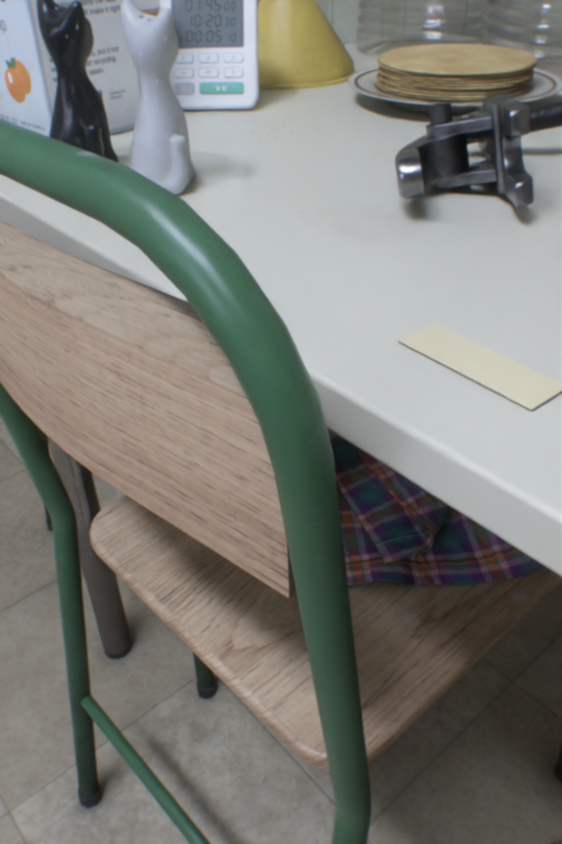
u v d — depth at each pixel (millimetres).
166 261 231
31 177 275
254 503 291
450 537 627
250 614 568
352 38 1177
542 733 962
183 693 1022
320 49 757
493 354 309
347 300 357
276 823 876
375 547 613
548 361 307
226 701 1010
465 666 530
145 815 887
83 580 1197
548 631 1094
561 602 1138
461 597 577
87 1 558
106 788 915
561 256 394
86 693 789
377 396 288
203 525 326
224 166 540
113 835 869
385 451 286
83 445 371
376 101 700
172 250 228
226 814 886
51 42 473
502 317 339
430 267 386
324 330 333
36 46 542
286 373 230
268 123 641
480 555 608
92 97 504
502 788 904
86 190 248
